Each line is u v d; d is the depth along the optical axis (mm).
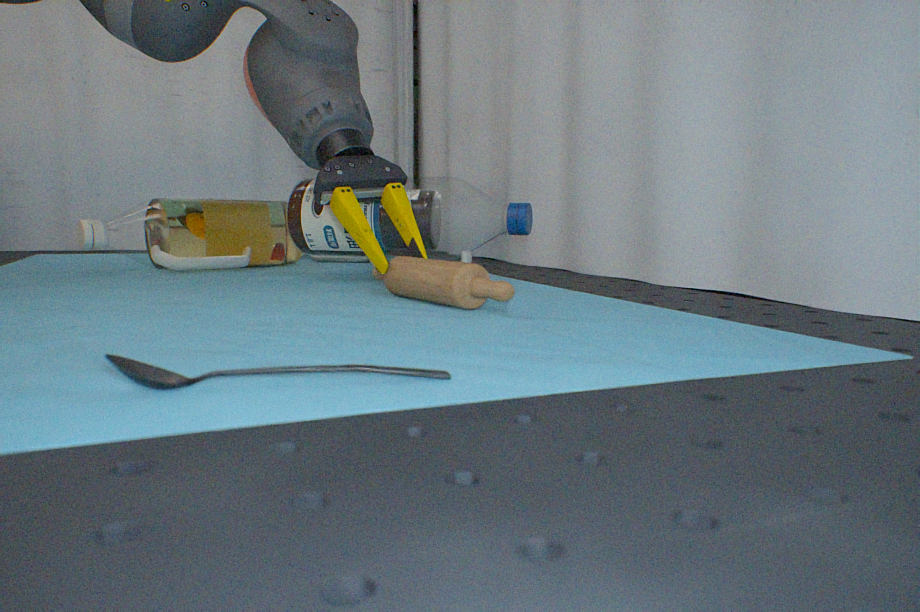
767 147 722
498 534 186
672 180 841
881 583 165
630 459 244
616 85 952
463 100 1445
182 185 1586
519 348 441
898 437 273
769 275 724
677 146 833
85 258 1253
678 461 243
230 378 356
